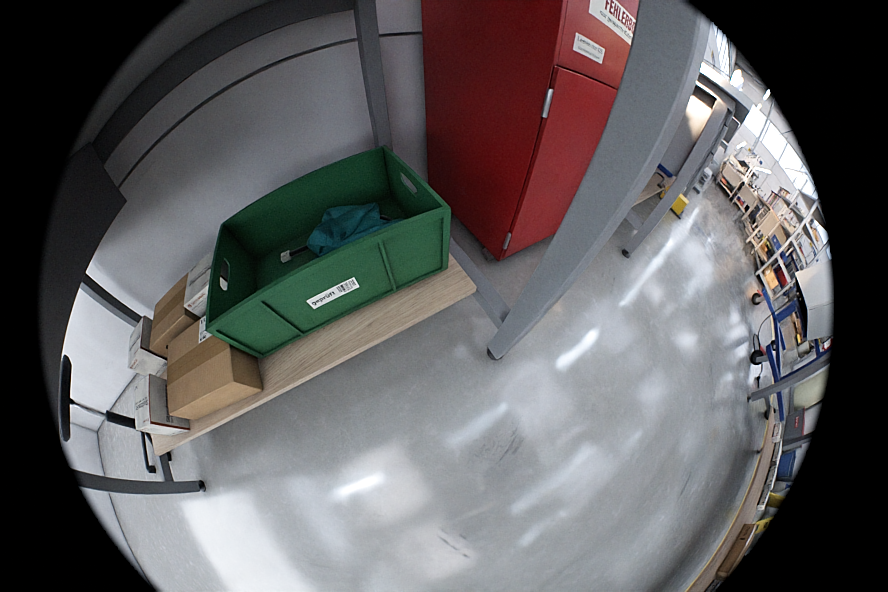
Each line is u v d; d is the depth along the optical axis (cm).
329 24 21.7
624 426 47.6
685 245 84.3
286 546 31.7
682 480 32.4
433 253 41.2
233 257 38.2
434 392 55.8
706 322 60.6
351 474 45.7
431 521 40.1
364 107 50.3
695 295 67.7
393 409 53.9
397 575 31.1
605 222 15.4
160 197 28.0
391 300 45.1
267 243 48.0
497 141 43.2
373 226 48.2
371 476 45.7
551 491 42.0
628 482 38.8
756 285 73.8
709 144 19.9
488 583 28.9
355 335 41.8
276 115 37.9
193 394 26.2
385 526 39.1
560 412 51.9
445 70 38.8
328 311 39.3
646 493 35.1
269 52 20.7
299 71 30.6
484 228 68.7
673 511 26.9
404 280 43.8
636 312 64.5
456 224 82.0
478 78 33.8
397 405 54.3
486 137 45.2
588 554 29.0
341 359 40.2
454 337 62.4
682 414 45.0
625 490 37.7
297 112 40.9
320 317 39.4
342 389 56.0
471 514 40.8
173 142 20.9
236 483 39.3
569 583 24.0
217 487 36.7
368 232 45.3
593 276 71.4
